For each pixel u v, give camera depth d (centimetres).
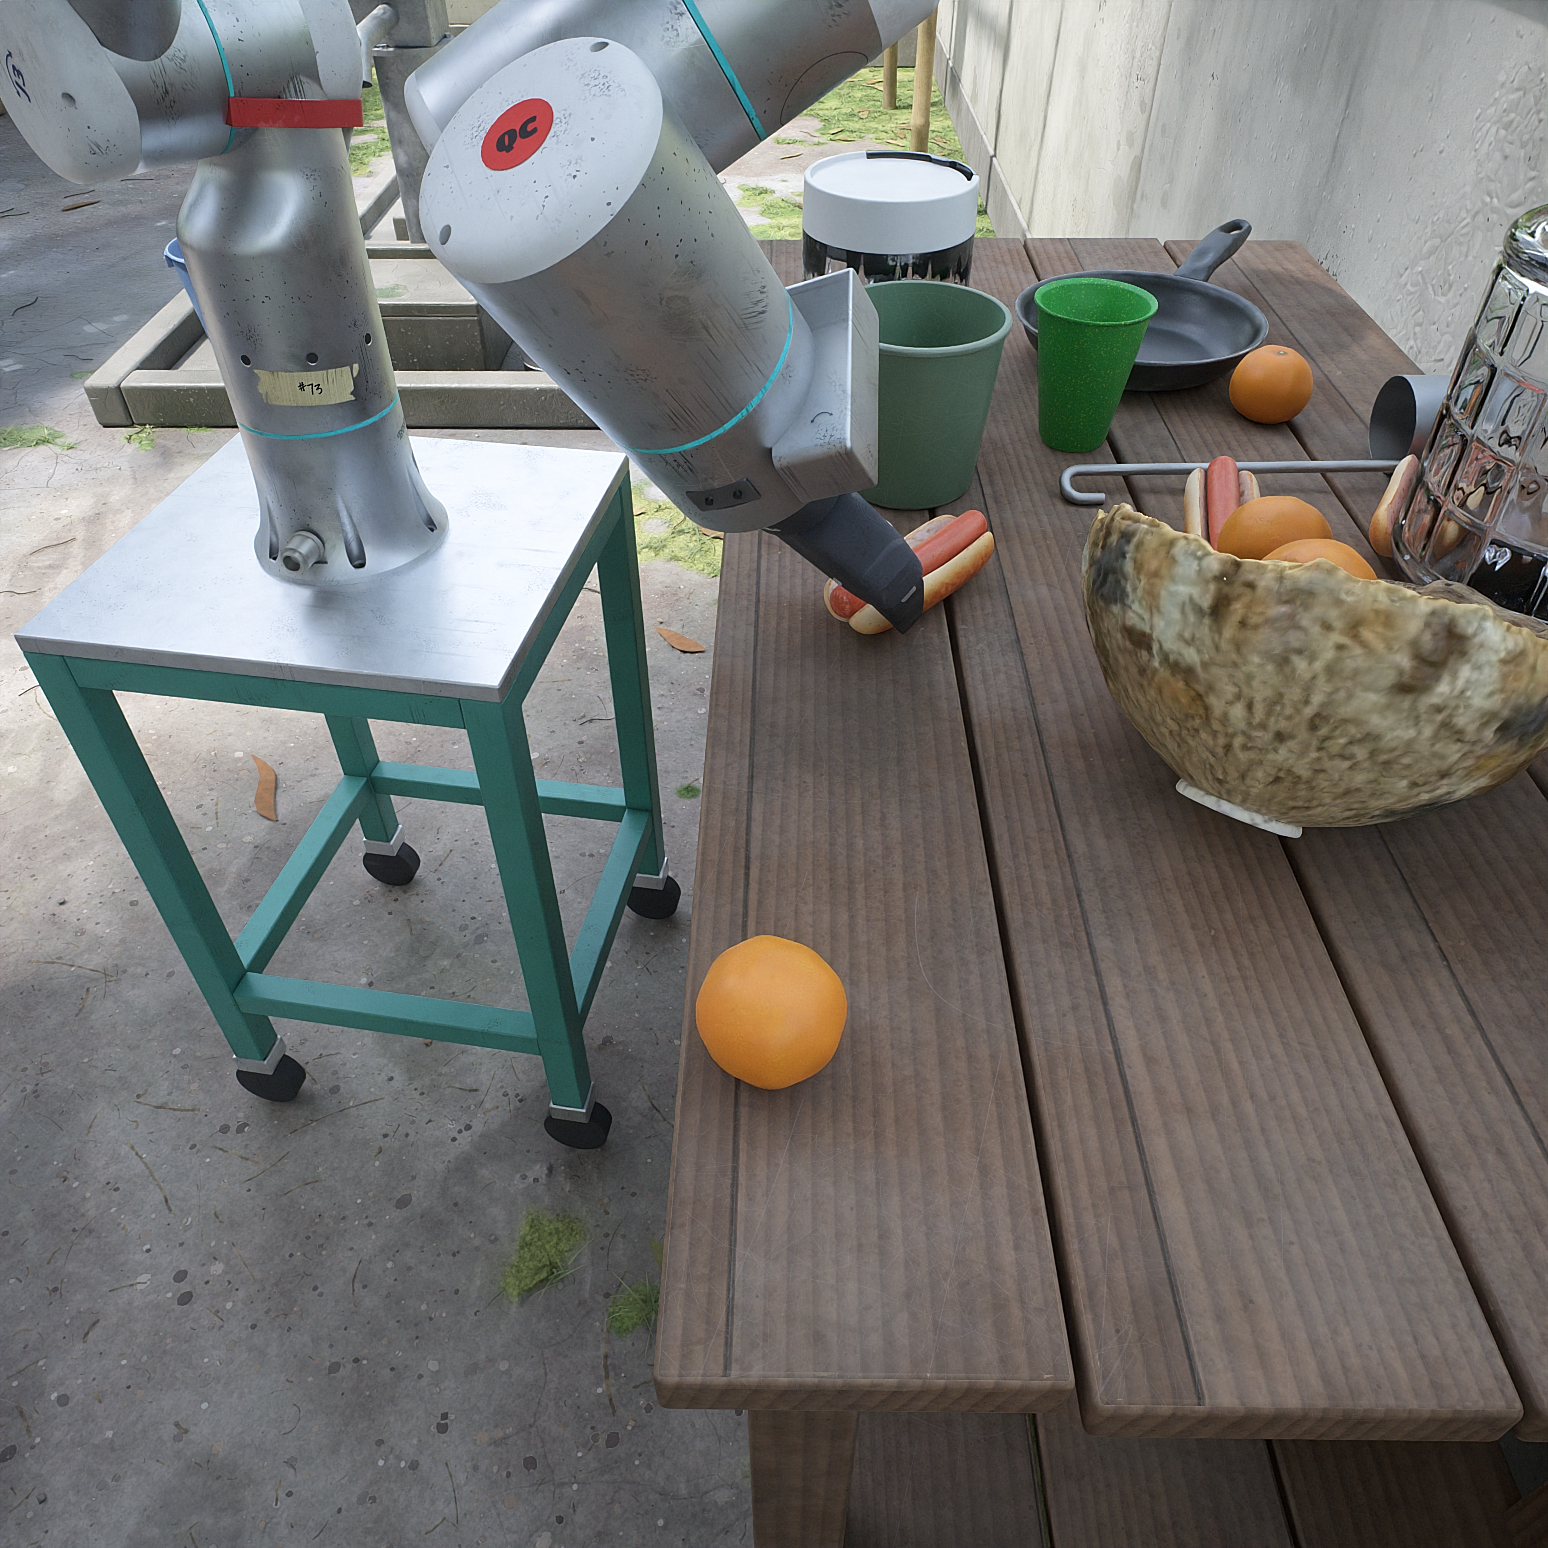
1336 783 49.2
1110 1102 46.7
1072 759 62.0
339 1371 111.4
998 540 78.3
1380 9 124.2
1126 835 57.8
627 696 127.8
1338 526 79.7
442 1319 115.1
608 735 180.7
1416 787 48.5
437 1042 139.0
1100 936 53.0
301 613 92.0
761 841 57.5
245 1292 117.0
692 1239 42.5
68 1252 120.1
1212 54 173.6
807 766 61.6
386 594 94.0
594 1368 111.7
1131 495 84.5
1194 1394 38.6
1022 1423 78.3
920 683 66.9
